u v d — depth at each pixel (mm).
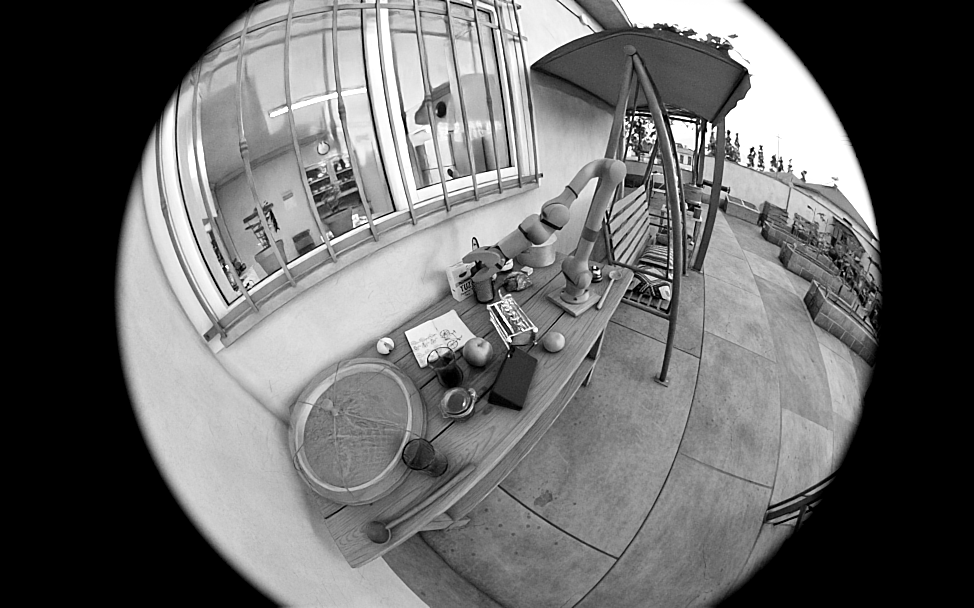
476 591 364
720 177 1374
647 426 955
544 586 380
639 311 1704
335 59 257
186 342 172
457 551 566
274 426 421
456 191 808
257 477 196
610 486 750
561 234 1512
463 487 350
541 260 986
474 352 570
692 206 2065
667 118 1317
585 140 1362
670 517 501
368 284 666
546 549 551
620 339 1505
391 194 641
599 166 539
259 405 408
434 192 749
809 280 1319
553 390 523
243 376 373
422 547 531
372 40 307
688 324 1475
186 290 190
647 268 1329
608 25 925
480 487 658
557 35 749
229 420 227
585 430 1032
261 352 424
